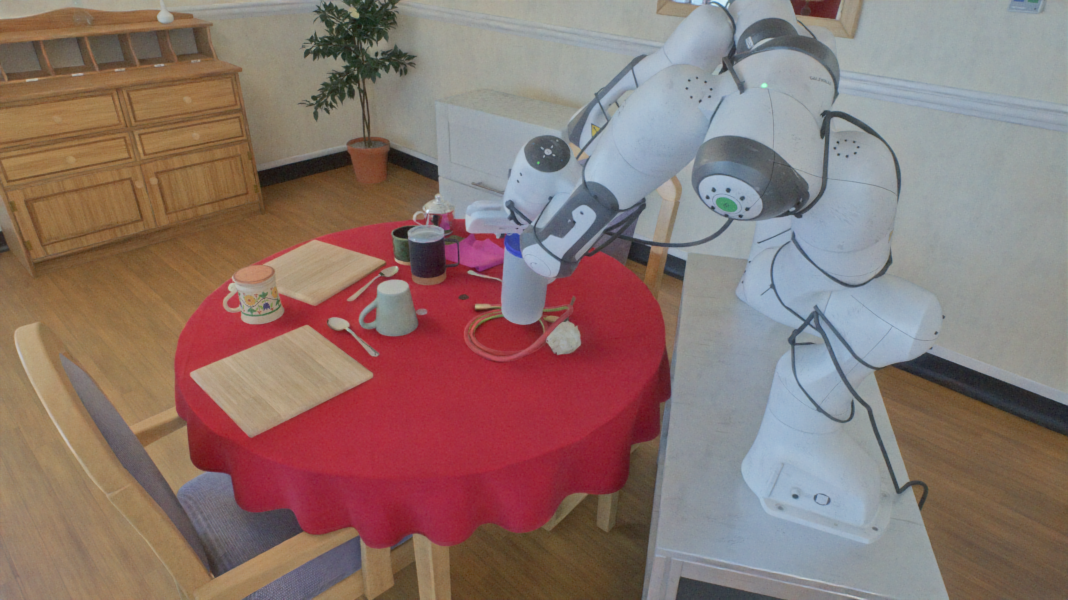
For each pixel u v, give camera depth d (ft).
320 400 4.042
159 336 9.072
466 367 4.407
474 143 10.367
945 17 7.240
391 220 12.629
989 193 7.511
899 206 8.213
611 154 2.716
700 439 3.840
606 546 6.214
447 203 6.068
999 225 7.550
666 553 3.183
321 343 4.539
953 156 7.631
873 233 2.391
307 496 3.628
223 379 4.171
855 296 2.856
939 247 8.058
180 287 10.243
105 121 10.307
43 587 5.732
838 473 3.237
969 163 7.546
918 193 8.015
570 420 3.968
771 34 3.799
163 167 11.150
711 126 2.322
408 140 14.912
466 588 5.798
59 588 5.726
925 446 7.503
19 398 7.887
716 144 2.210
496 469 3.622
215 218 12.144
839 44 8.061
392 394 4.145
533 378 4.319
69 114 9.947
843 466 3.247
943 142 7.653
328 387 4.123
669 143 2.470
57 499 6.572
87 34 10.374
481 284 5.396
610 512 6.193
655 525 5.866
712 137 2.265
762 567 3.094
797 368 3.160
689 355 4.574
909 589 3.012
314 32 13.702
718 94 2.381
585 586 5.841
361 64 12.738
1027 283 7.555
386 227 6.319
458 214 11.226
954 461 7.305
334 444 3.747
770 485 3.374
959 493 6.898
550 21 10.989
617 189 2.786
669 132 2.428
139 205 11.080
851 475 3.241
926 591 3.006
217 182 11.886
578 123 4.810
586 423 3.947
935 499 6.818
